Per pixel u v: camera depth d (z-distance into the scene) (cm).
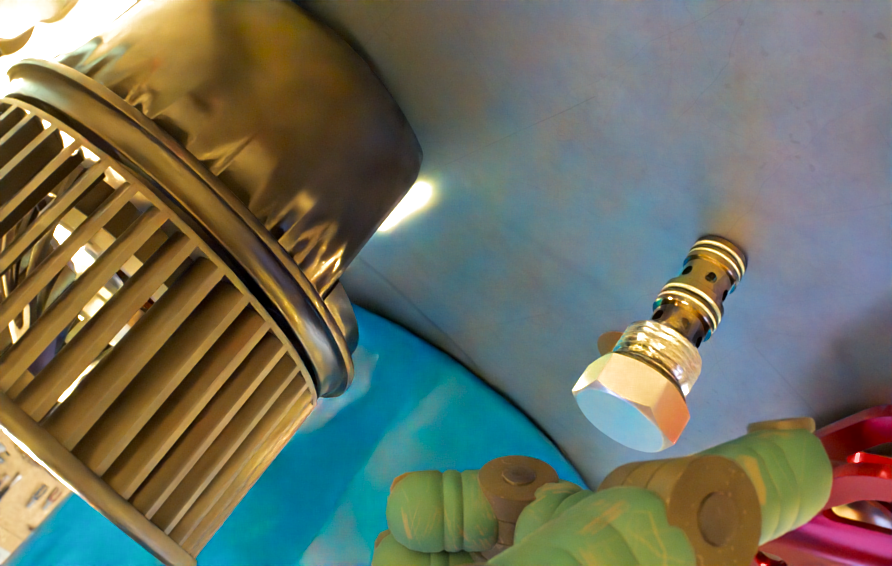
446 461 38.1
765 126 19.5
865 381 24.0
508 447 39.5
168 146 21.9
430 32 24.4
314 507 36.1
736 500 11.2
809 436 12.4
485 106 25.4
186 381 22.4
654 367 20.9
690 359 21.4
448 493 14.8
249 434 24.6
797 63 17.6
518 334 35.5
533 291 32.1
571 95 22.8
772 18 17.2
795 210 20.9
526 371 37.8
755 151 20.3
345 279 42.7
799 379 25.9
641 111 21.6
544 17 21.2
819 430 24.9
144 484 21.9
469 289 35.2
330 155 24.7
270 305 25.7
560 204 26.9
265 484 36.6
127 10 27.4
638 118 21.9
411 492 14.8
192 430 22.7
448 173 29.5
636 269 27.0
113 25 25.4
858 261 20.8
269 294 23.5
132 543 35.7
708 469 11.1
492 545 14.9
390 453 37.7
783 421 12.5
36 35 35.9
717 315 22.4
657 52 19.9
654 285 27.0
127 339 21.4
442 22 23.7
